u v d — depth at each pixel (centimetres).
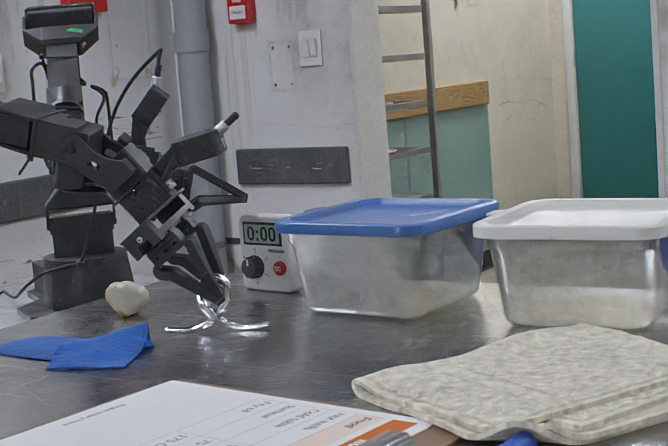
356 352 112.1
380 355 110.3
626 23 677.8
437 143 452.4
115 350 116.6
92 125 122.6
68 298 172.5
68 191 143.7
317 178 394.6
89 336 127.2
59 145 120.3
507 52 654.0
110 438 89.6
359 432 86.9
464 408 87.3
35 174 365.6
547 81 701.9
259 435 87.9
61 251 175.2
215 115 415.1
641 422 83.3
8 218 353.8
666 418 84.9
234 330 125.1
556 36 701.3
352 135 387.4
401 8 432.9
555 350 100.8
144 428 91.6
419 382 94.5
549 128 705.3
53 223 174.4
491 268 636.4
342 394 98.6
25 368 115.1
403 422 88.4
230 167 415.5
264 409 94.4
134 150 121.7
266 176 405.3
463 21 608.5
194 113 404.1
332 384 101.8
